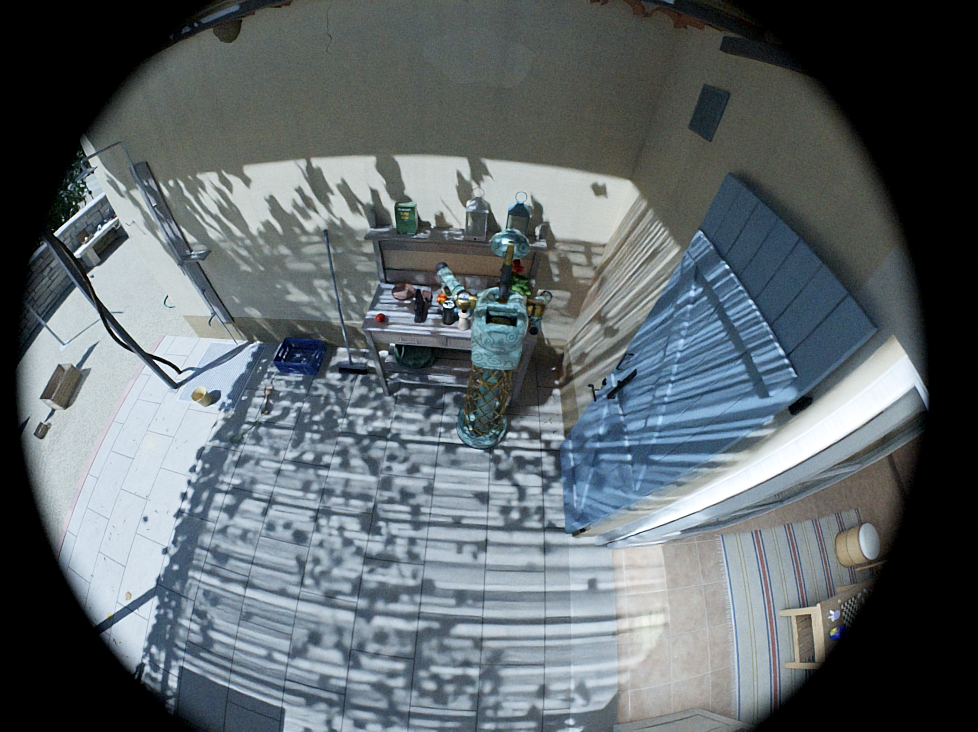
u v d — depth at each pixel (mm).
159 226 1815
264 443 2353
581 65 1128
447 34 1060
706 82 825
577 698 1443
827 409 572
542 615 1776
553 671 1559
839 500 2153
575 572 1938
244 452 2289
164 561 1682
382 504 2162
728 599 1760
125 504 1855
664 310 1177
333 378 2770
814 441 649
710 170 912
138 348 2073
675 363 1067
